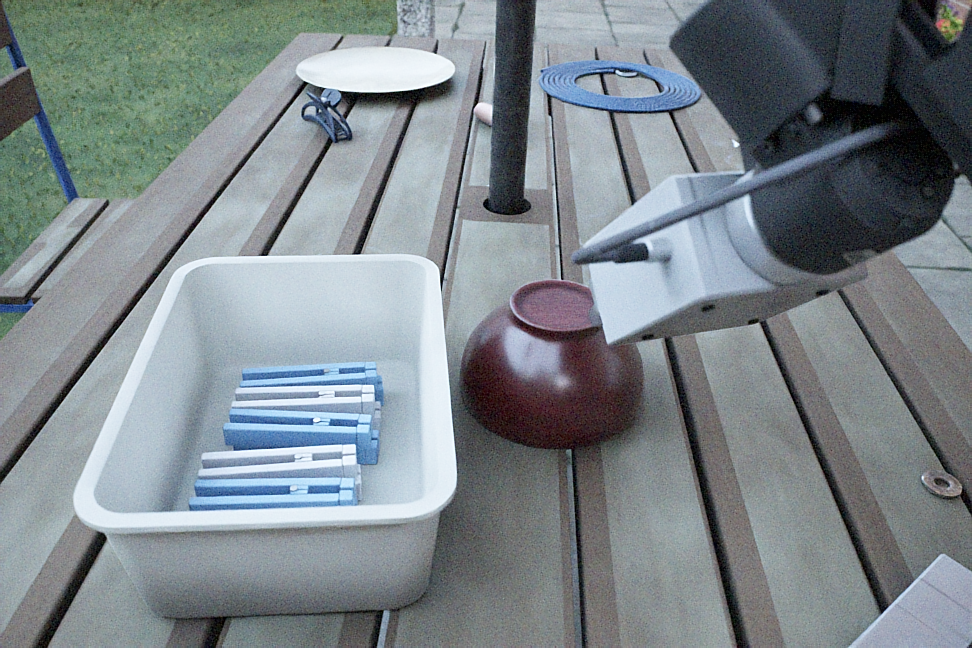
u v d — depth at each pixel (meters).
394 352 0.606
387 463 0.522
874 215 0.280
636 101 1.160
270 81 1.205
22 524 0.470
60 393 0.577
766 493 0.514
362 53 1.295
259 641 0.412
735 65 0.285
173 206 0.837
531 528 0.484
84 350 0.619
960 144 0.258
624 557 0.467
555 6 5.094
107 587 0.436
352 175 0.917
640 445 0.549
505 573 0.455
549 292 0.572
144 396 0.450
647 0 5.367
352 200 0.861
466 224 0.822
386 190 0.885
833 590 0.450
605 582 0.451
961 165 0.261
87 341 0.629
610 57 1.379
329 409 0.526
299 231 0.797
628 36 4.499
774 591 0.449
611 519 0.492
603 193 0.898
